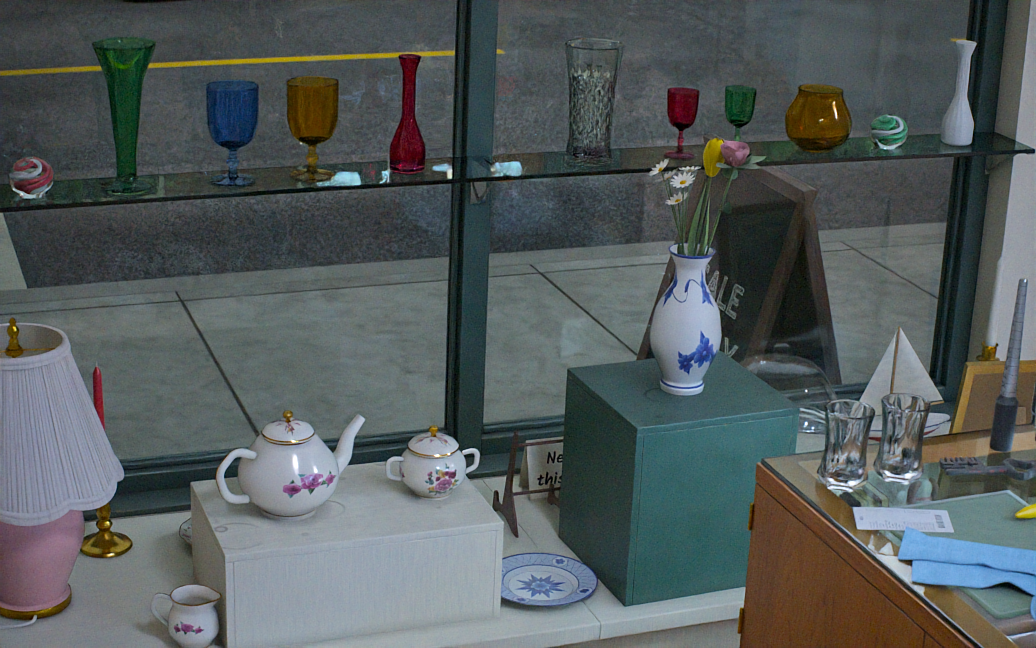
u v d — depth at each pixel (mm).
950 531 2263
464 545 2723
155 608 2647
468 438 3311
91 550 2911
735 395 2872
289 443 2671
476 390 3285
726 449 2808
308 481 2665
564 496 3015
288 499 2661
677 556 2838
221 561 2620
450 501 2795
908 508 2327
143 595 2797
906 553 2193
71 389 2612
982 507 2336
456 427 3304
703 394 2871
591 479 2906
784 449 2851
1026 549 2221
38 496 2562
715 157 2772
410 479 2773
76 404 2616
